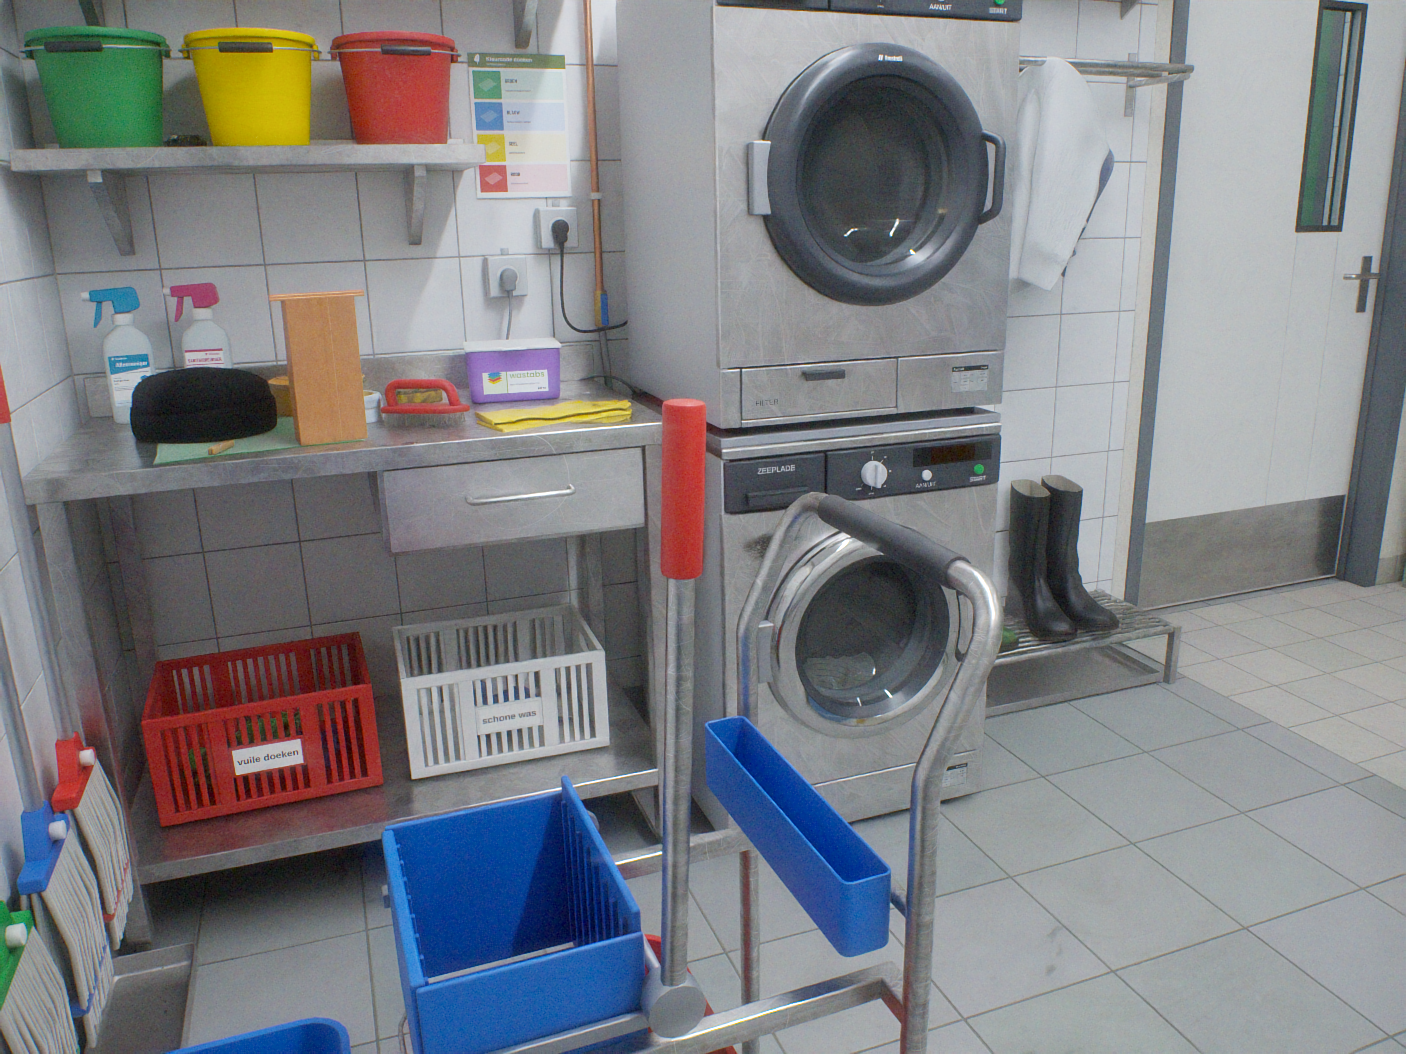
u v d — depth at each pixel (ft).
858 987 3.220
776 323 6.244
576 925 3.649
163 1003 5.775
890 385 6.619
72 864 4.836
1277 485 11.455
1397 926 6.207
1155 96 9.269
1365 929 6.194
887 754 7.337
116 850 5.542
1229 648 10.280
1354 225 10.912
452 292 7.645
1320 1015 5.535
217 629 7.667
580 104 7.618
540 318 7.910
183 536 7.427
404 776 6.918
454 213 7.512
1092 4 8.825
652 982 2.914
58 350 6.637
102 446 5.988
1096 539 10.295
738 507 6.447
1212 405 10.843
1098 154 8.194
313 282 7.306
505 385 7.082
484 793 6.697
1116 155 9.278
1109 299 9.637
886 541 3.343
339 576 7.877
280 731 6.449
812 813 3.542
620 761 7.066
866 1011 5.687
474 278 7.673
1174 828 7.303
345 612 7.960
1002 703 9.206
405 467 5.860
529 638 7.847
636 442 6.287
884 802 7.444
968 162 6.263
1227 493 11.224
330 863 7.108
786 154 5.844
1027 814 7.531
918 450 6.783
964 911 6.494
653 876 6.918
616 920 3.110
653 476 6.421
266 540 7.630
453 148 6.485
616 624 8.757
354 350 5.860
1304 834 7.177
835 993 3.192
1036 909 6.492
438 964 3.680
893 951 6.153
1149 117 9.298
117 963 5.966
